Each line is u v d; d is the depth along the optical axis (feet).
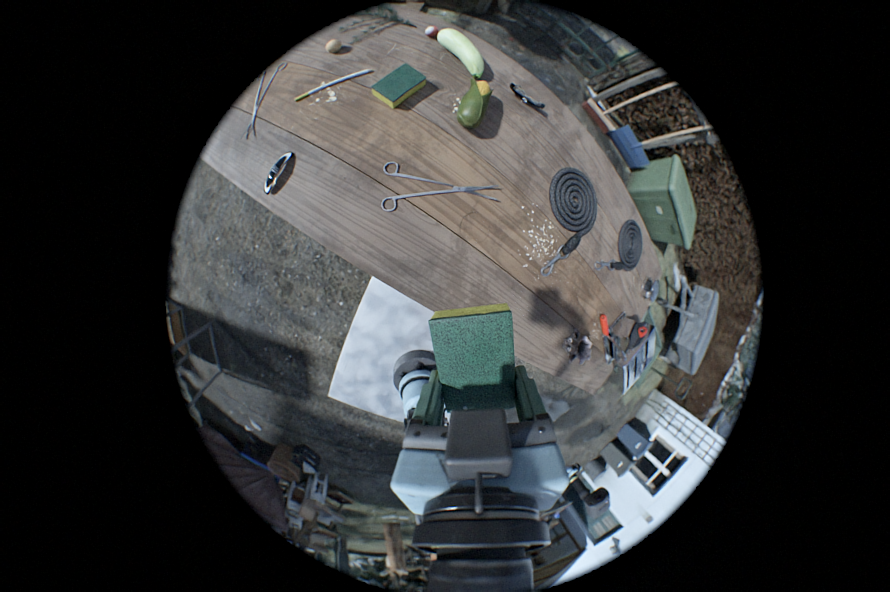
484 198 1.373
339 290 3.514
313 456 4.229
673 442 6.962
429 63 0.926
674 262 6.779
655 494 5.535
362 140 1.033
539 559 7.533
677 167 2.932
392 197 1.199
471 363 0.562
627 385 1.891
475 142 1.235
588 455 9.971
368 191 1.156
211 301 2.465
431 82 0.999
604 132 3.916
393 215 1.248
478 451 0.253
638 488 6.914
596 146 1.474
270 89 0.574
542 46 2.748
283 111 0.729
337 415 4.196
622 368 1.668
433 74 0.974
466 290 1.528
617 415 9.075
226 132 0.533
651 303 6.657
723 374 5.953
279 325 3.274
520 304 1.690
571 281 1.784
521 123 1.260
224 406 3.000
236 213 2.326
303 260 3.151
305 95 0.735
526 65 2.953
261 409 3.499
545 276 1.685
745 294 3.416
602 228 1.736
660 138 2.742
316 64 0.645
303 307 3.368
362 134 1.018
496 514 0.181
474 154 1.261
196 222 1.802
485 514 0.181
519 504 0.199
